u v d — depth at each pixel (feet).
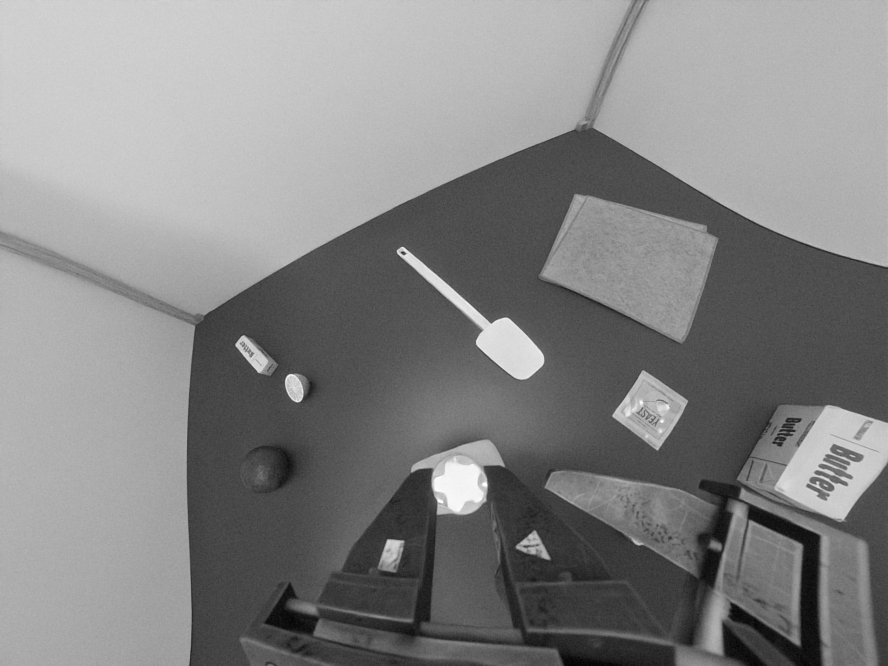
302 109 1.000
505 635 0.171
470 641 0.174
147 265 1.356
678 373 0.829
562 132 1.494
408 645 0.169
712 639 0.229
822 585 0.210
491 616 0.732
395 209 1.679
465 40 0.926
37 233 0.972
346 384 1.270
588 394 0.918
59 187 0.873
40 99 0.697
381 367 1.246
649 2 0.944
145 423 1.266
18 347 0.875
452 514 0.908
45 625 0.712
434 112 1.193
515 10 0.871
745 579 0.217
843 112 0.715
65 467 0.867
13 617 0.682
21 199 0.866
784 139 0.793
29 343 0.906
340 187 1.426
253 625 0.192
